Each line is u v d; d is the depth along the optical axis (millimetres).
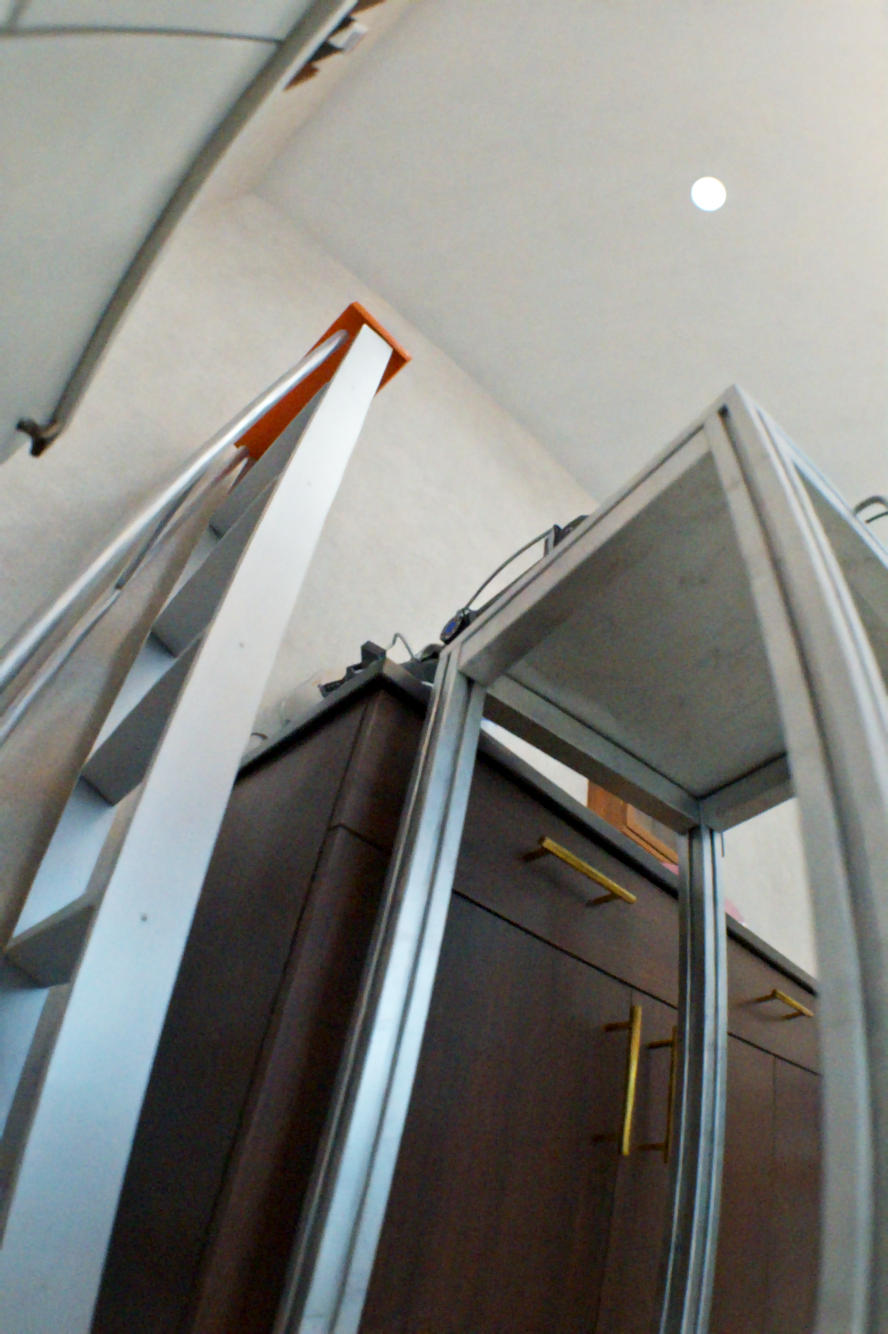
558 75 1533
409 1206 452
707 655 646
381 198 1920
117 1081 353
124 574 915
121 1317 356
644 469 531
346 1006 511
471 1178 500
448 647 723
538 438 2467
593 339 2146
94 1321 373
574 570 562
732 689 671
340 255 2088
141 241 365
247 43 245
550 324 2141
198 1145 440
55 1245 273
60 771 856
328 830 604
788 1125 875
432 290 2131
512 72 1551
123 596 1042
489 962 631
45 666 820
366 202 1937
